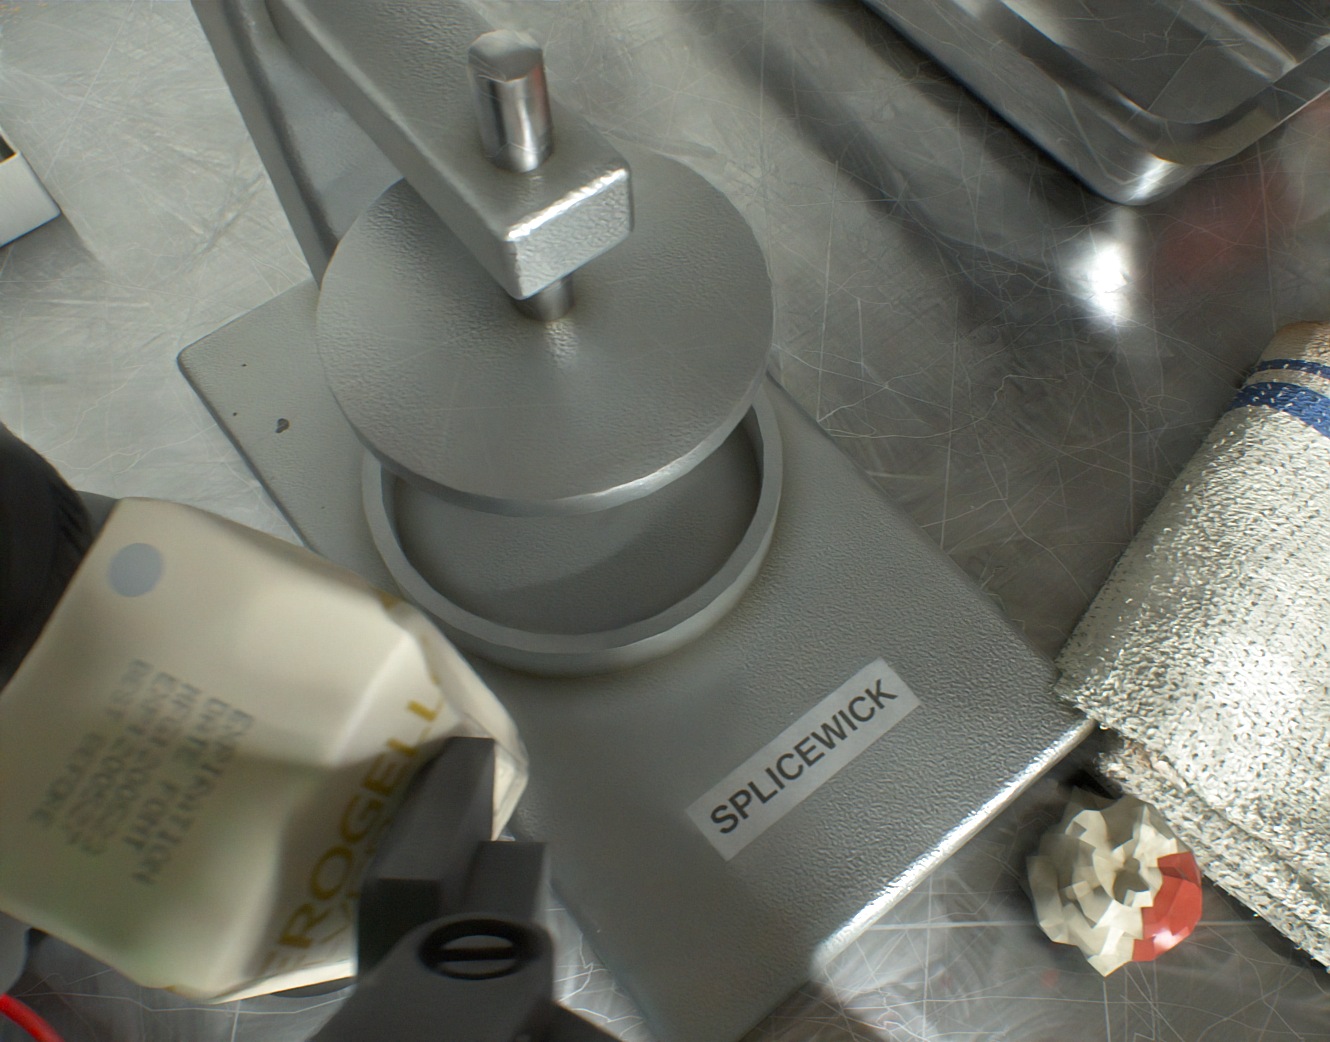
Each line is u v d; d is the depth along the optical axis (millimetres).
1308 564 395
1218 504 400
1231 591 379
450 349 302
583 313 308
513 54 238
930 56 530
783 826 353
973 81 513
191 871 106
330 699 111
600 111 523
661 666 375
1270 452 410
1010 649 379
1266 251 492
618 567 391
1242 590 379
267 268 482
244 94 333
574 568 390
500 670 374
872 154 514
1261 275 486
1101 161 477
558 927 368
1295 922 366
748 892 344
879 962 365
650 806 355
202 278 480
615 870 347
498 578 388
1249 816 352
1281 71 532
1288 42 527
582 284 312
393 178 368
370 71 270
